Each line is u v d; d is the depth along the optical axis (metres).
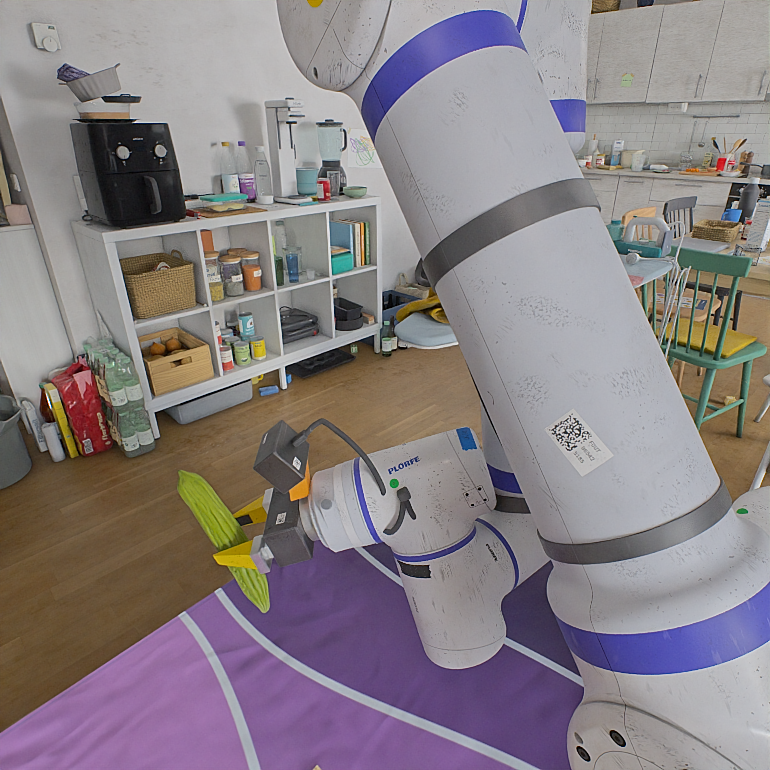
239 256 2.474
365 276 3.134
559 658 0.659
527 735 0.577
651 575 0.326
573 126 0.477
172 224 2.142
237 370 2.602
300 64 0.407
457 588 0.556
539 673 0.642
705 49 4.163
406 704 0.608
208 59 2.397
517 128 0.339
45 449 2.342
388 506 0.550
